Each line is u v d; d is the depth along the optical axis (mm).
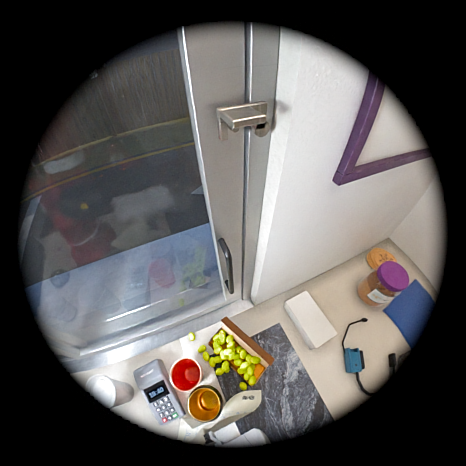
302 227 352
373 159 277
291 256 438
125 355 533
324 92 165
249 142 211
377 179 340
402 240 724
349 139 223
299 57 133
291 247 400
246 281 520
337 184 270
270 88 173
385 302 553
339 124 203
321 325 534
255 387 478
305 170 239
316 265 584
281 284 576
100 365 509
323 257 553
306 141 204
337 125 203
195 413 392
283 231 333
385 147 266
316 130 197
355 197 355
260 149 224
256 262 444
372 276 593
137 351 542
